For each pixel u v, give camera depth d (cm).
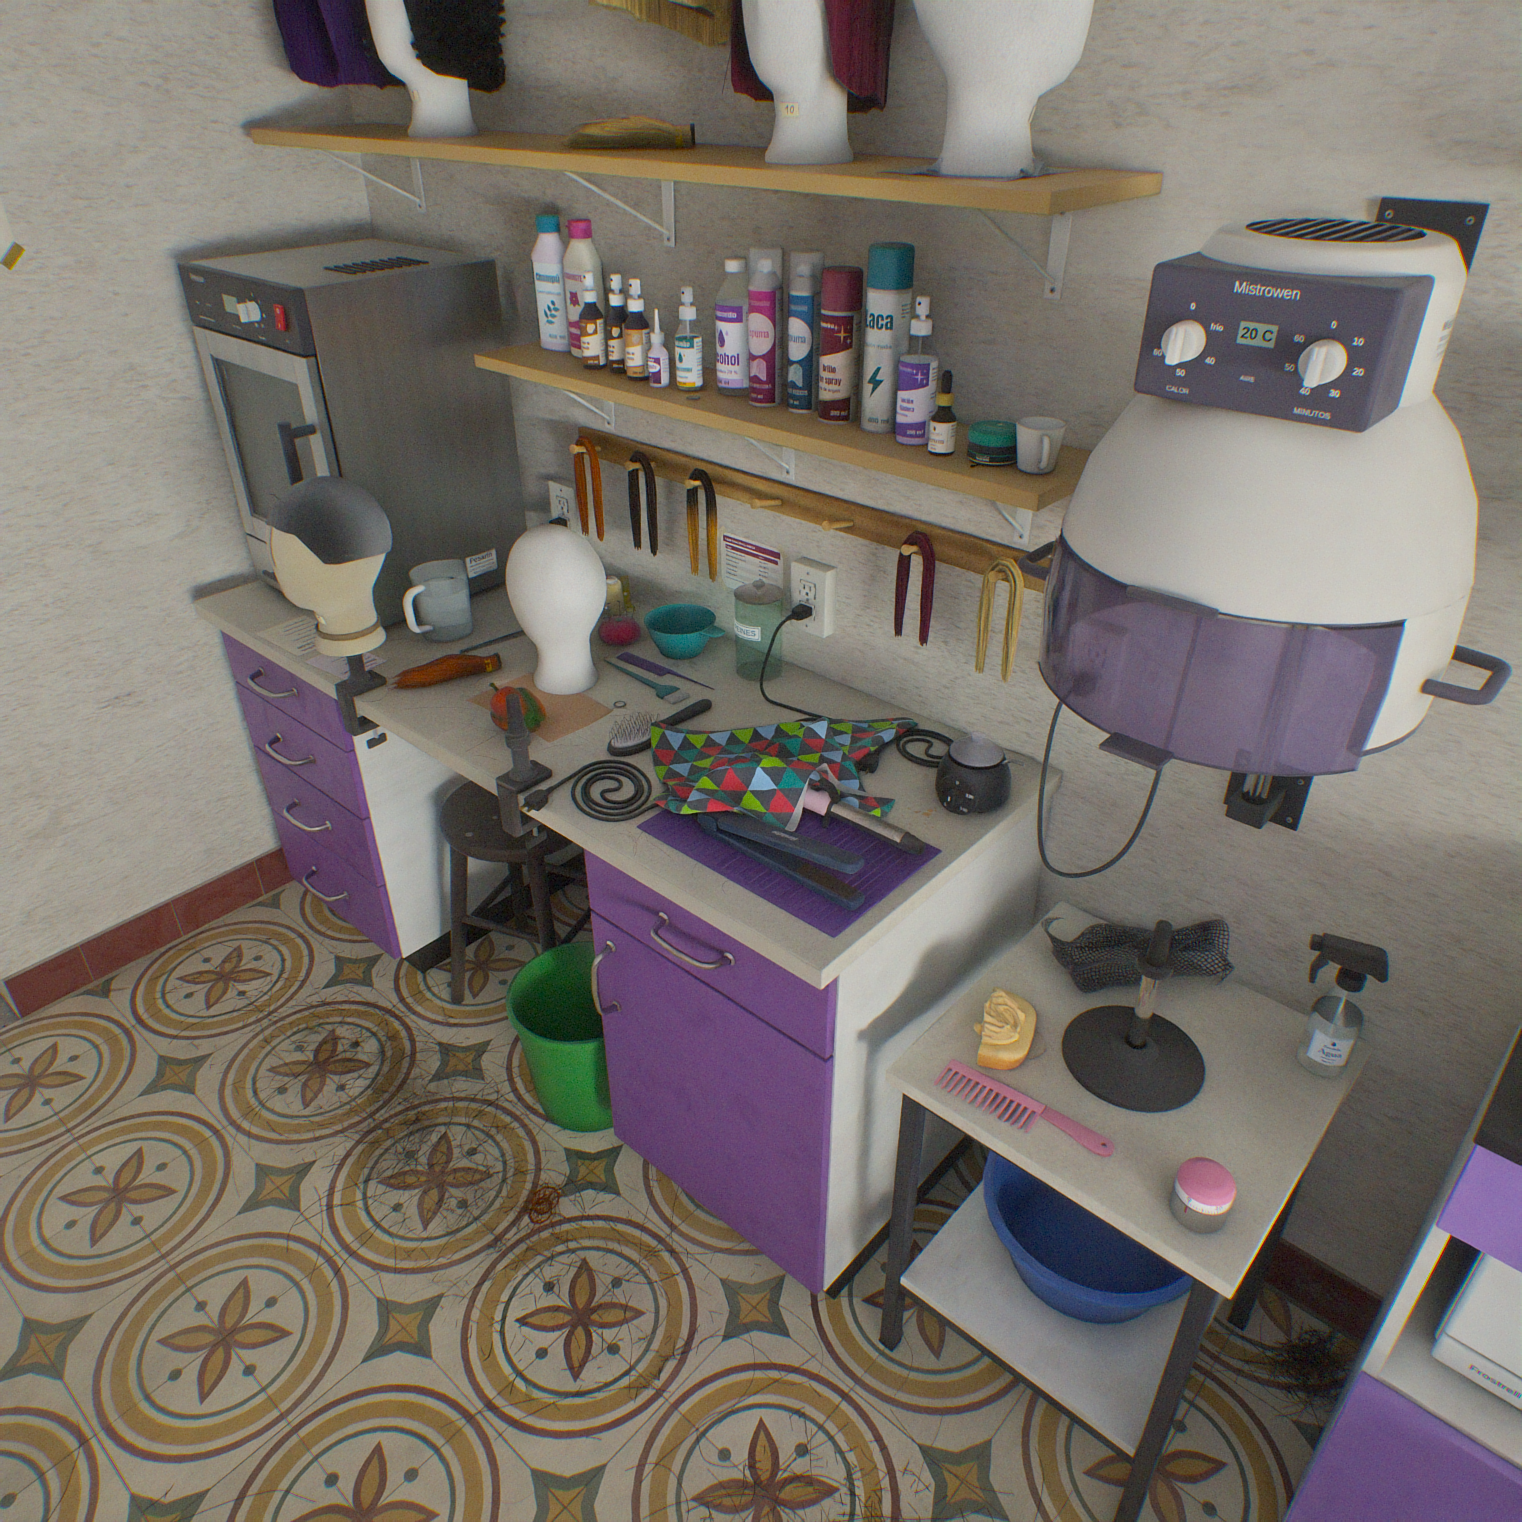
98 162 197.0
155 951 257.8
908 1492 161.3
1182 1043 148.9
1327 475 92.2
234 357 201.8
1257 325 90.4
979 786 161.4
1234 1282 121.5
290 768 238.8
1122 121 131.3
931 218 152.1
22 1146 212.7
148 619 231.2
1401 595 94.4
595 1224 198.2
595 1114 211.5
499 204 208.1
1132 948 163.8
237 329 196.8
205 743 250.0
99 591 222.1
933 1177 202.3
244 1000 245.1
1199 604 96.3
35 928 236.2
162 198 206.3
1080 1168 133.9
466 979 250.3
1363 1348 159.3
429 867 240.8
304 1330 182.0
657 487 210.4
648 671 202.1
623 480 216.0
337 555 176.4
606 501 222.0
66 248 197.9
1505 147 109.2
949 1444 166.8
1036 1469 163.8
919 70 145.0
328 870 248.5
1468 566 98.6
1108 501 103.4
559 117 189.6
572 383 183.7
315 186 225.7
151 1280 189.5
